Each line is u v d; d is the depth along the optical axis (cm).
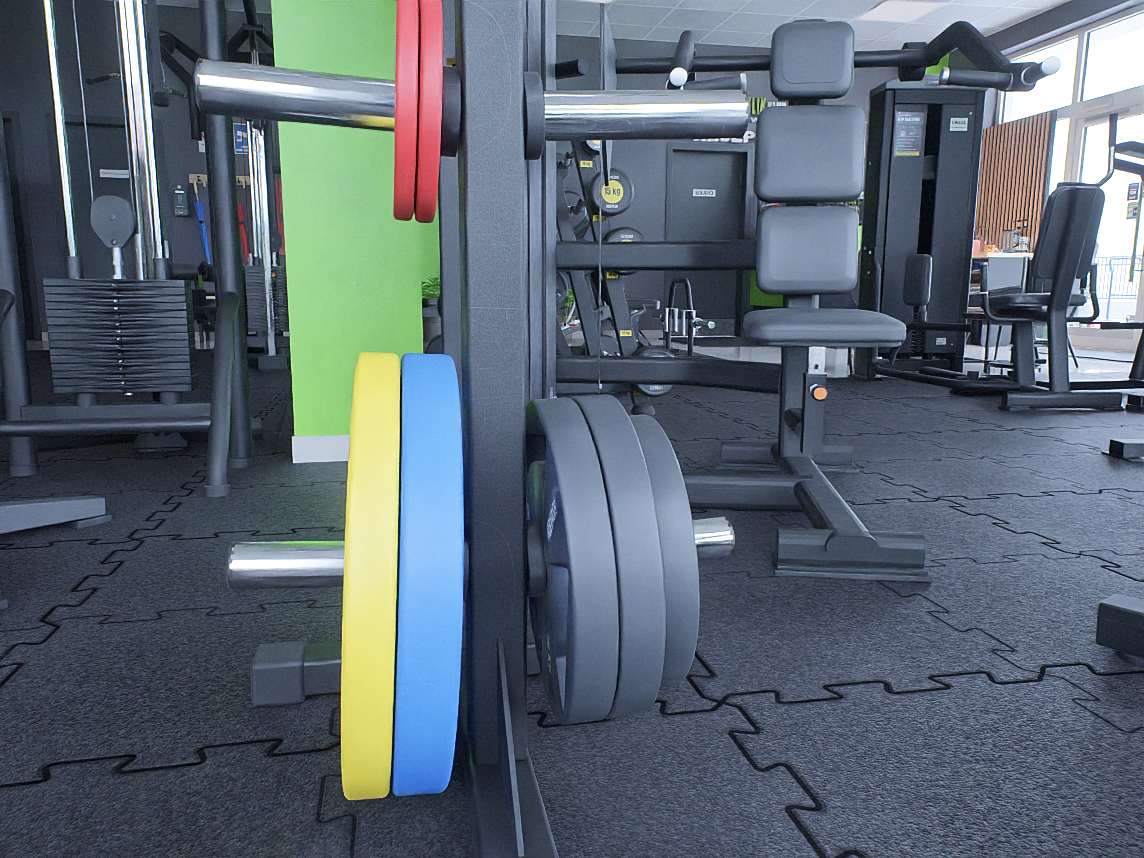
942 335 537.2
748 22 866.4
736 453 275.9
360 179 273.9
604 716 88.7
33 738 112.0
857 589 166.8
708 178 979.3
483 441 89.0
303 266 274.4
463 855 88.8
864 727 114.9
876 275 520.6
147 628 146.8
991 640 143.6
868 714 118.4
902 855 89.5
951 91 514.9
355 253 277.0
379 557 71.3
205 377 536.8
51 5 246.3
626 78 928.2
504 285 87.0
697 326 645.3
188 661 134.1
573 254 276.0
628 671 83.0
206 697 122.5
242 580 87.9
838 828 93.7
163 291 259.4
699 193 979.5
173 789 100.5
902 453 303.4
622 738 111.5
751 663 133.8
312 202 272.1
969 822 95.1
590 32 899.7
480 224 85.6
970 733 113.8
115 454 294.9
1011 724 116.3
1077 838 92.9
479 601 91.5
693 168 974.0
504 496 90.3
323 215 273.3
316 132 269.3
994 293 605.9
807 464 241.1
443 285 221.3
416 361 86.1
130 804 97.8
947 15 848.4
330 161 271.3
